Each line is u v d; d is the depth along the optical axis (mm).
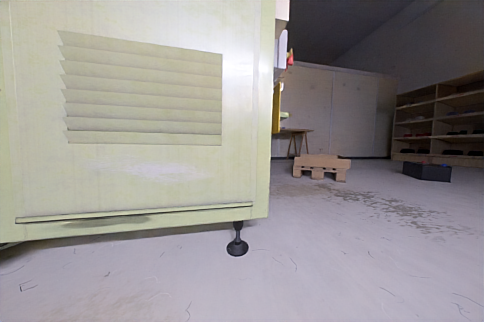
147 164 278
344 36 4265
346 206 677
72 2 240
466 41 2518
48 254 359
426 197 818
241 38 300
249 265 335
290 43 4589
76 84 247
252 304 253
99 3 248
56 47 240
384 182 1156
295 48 4820
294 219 550
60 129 248
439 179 1207
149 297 262
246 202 318
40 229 254
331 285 290
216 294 269
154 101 271
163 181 287
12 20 226
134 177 276
